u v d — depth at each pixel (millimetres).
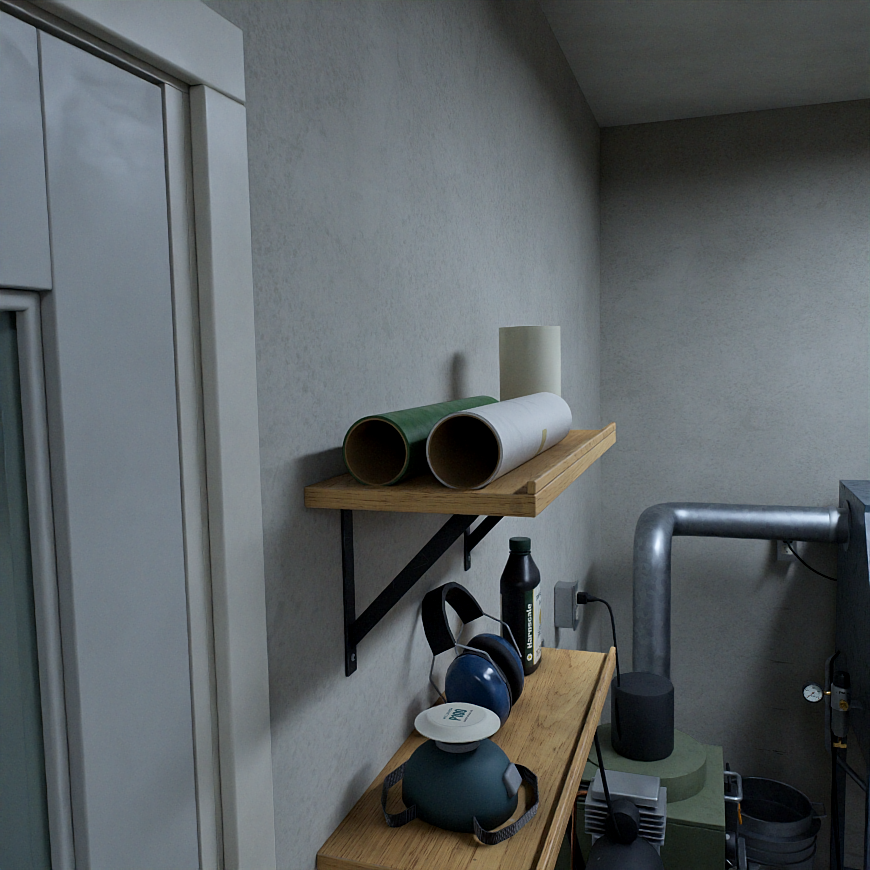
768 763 2757
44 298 472
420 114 1056
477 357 1327
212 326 598
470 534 1270
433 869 763
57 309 472
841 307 2560
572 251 2228
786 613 2695
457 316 1220
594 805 1636
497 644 1099
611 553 2863
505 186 1496
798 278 2592
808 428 2622
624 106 2515
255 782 658
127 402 530
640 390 2780
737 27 1922
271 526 706
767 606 2712
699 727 2821
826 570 2644
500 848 794
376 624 933
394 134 971
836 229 2544
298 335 749
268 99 694
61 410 477
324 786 810
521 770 926
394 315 976
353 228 862
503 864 769
